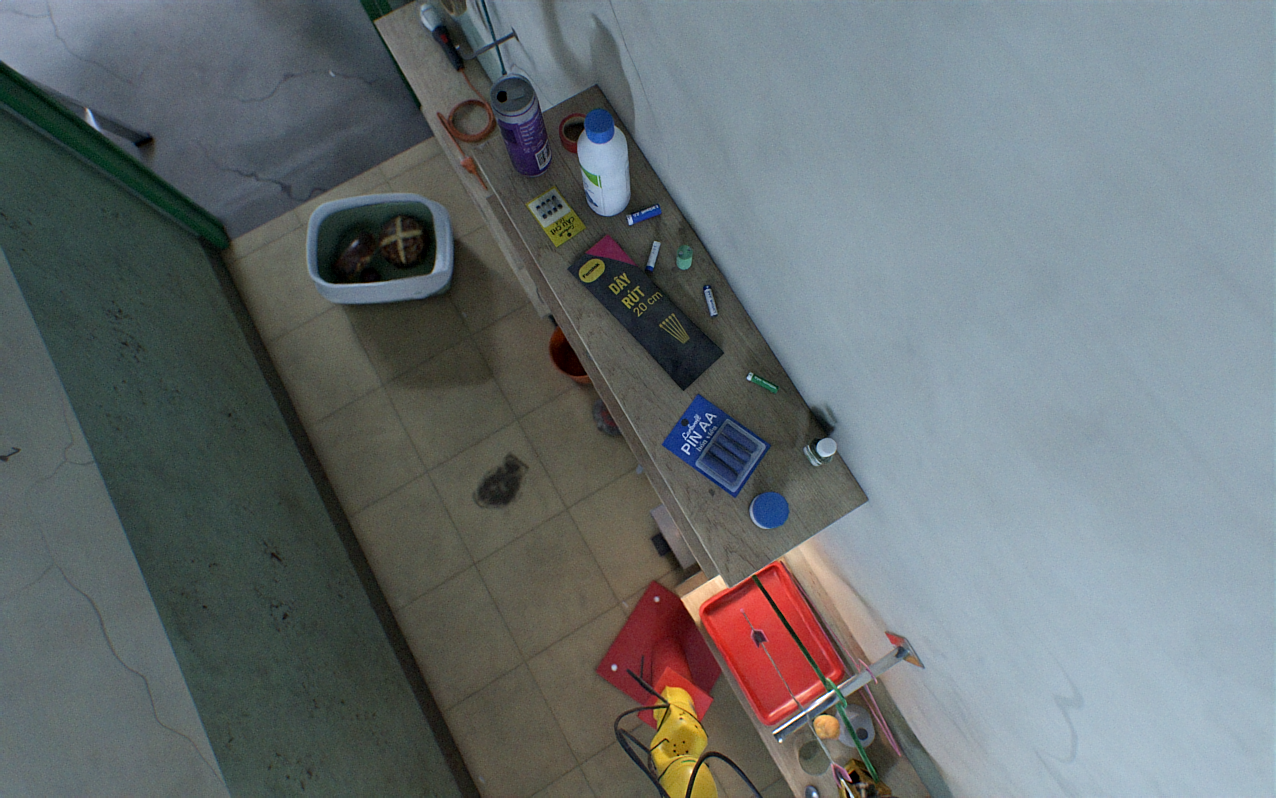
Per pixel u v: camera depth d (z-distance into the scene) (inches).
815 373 30.04
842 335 25.29
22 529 46.23
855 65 16.35
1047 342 15.30
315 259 97.92
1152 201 11.27
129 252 79.94
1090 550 18.02
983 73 13.01
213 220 105.19
